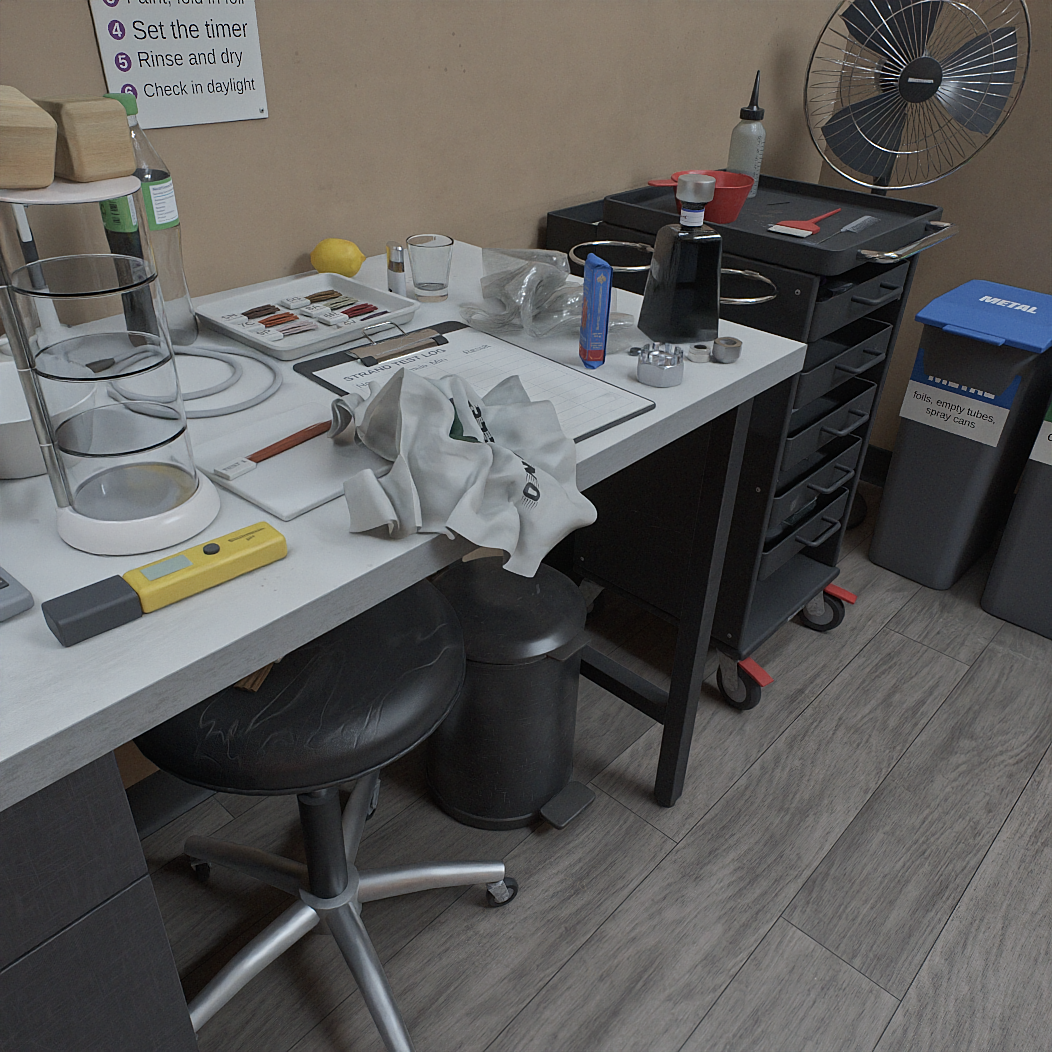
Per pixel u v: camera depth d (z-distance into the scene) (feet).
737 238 4.260
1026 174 6.380
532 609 4.242
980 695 5.721
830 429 4.808
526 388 3.016
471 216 4.670
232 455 2.532
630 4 4.949
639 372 3.105
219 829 4.656
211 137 3.507
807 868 4.580
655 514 5.280
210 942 4.136
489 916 4.287
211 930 4.185
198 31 3.312
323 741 2.786
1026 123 6.270
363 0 3.763
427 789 4.917
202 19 3.307
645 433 2.834
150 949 2.321
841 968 4.138
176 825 4.669
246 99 3.538
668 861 4.582
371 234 4.242
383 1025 3.532
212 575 2.023
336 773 2.814
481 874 4.126
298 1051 3.748
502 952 4.138
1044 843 4.775
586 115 5.024
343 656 3.068
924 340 6.000
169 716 1.841
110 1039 2.341
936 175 6.765
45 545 2.168
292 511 2.295
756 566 4.932
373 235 4.253
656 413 2.920
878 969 4.142
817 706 5.578
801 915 4.355
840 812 4.889
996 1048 3.870
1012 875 4.599
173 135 3.398
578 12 4.685
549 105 4.783
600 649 5.961
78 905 2.087
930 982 4.101
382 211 4.239
